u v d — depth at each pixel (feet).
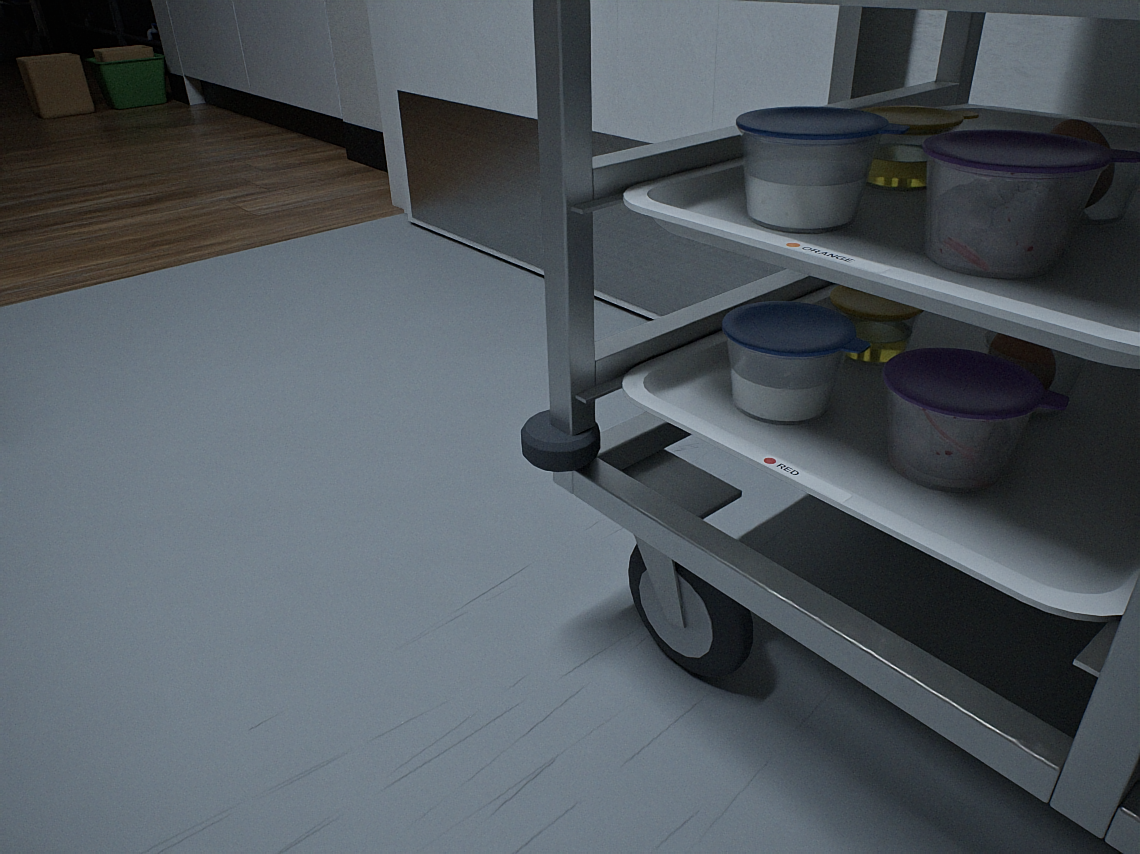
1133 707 1.194
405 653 2.410
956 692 1.461
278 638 2.474
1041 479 1.734
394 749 2.127
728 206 1.905
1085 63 2.944
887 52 3.460
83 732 2.197
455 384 3.834
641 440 2.237
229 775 2.073
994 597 2.548
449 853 1.883
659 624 2.305
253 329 4.429
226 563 2.776
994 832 1.895
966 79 2.618
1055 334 1.232
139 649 2.449
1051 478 1.736
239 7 8.441
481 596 2.608
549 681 2.307
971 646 2.380
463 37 4.756
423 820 1.955
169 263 5.365
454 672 2.343
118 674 2.368
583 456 2.055
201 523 2.970
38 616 2.580
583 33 1.648
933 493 1.701
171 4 9.825
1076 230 1.701
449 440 3.413
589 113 1.729
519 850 1.885
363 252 5.457
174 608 2.596
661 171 1.921
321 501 3.067
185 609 2.590
